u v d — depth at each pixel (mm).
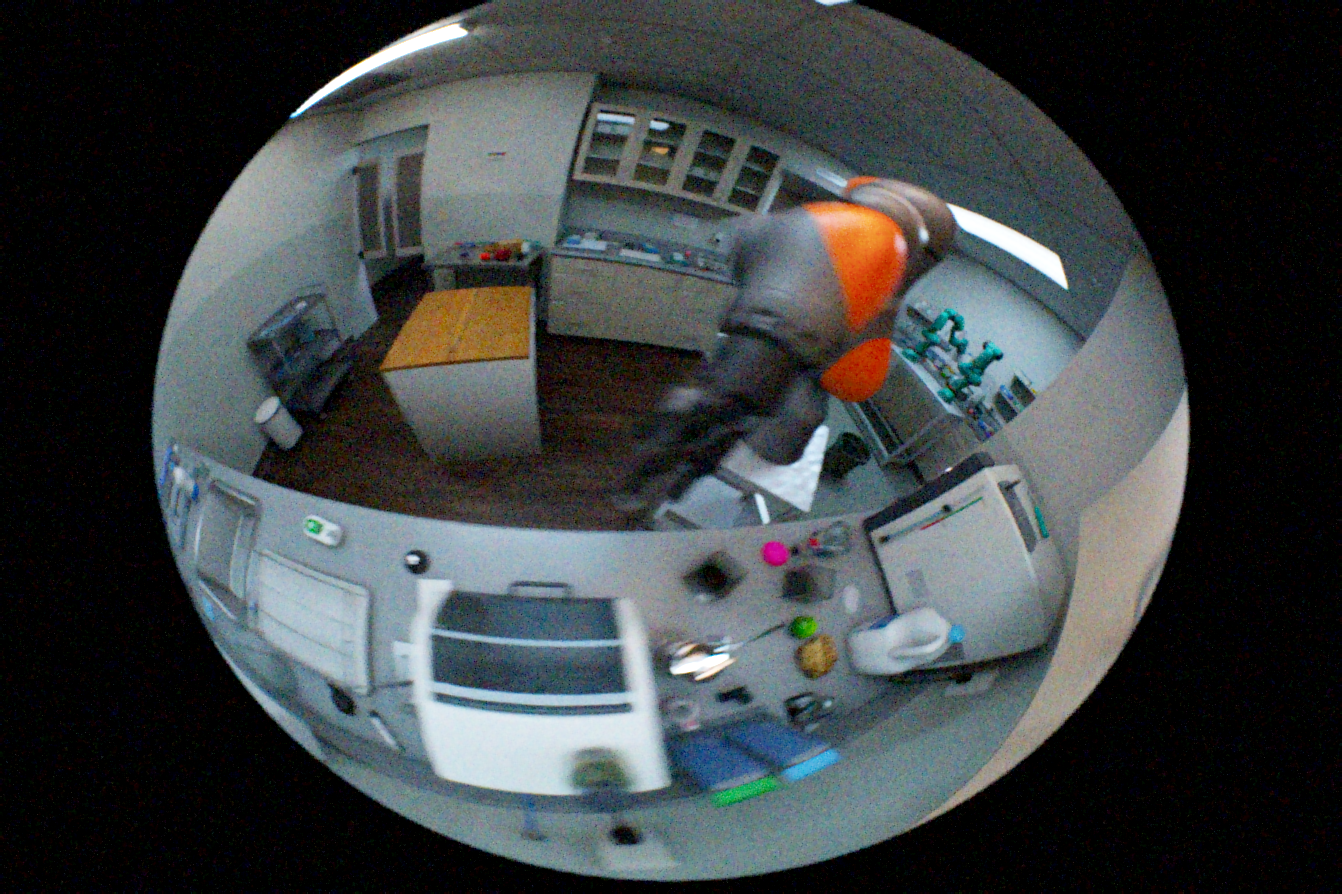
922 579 497
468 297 1234
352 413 1335
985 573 348
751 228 223
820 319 190
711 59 465
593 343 2487
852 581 608
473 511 1274
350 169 641
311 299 880
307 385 1151
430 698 128
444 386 992
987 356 1474
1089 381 311
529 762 108
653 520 1312
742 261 241
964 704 162
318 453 1063
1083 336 822
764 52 313
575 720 163
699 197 1652
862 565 648
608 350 2467
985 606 313
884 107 427
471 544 465
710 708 351
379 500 1099
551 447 1674
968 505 437
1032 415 552
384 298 2256
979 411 1903
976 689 176
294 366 887
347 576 307
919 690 308
